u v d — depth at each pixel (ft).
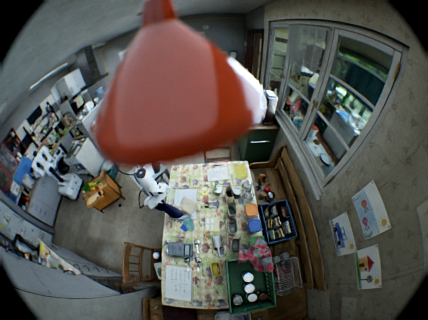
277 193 5.124
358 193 1.721
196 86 0.419
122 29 4.852
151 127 0.399
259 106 0.569
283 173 5.027
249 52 7.742
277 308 2.442
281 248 3.801
